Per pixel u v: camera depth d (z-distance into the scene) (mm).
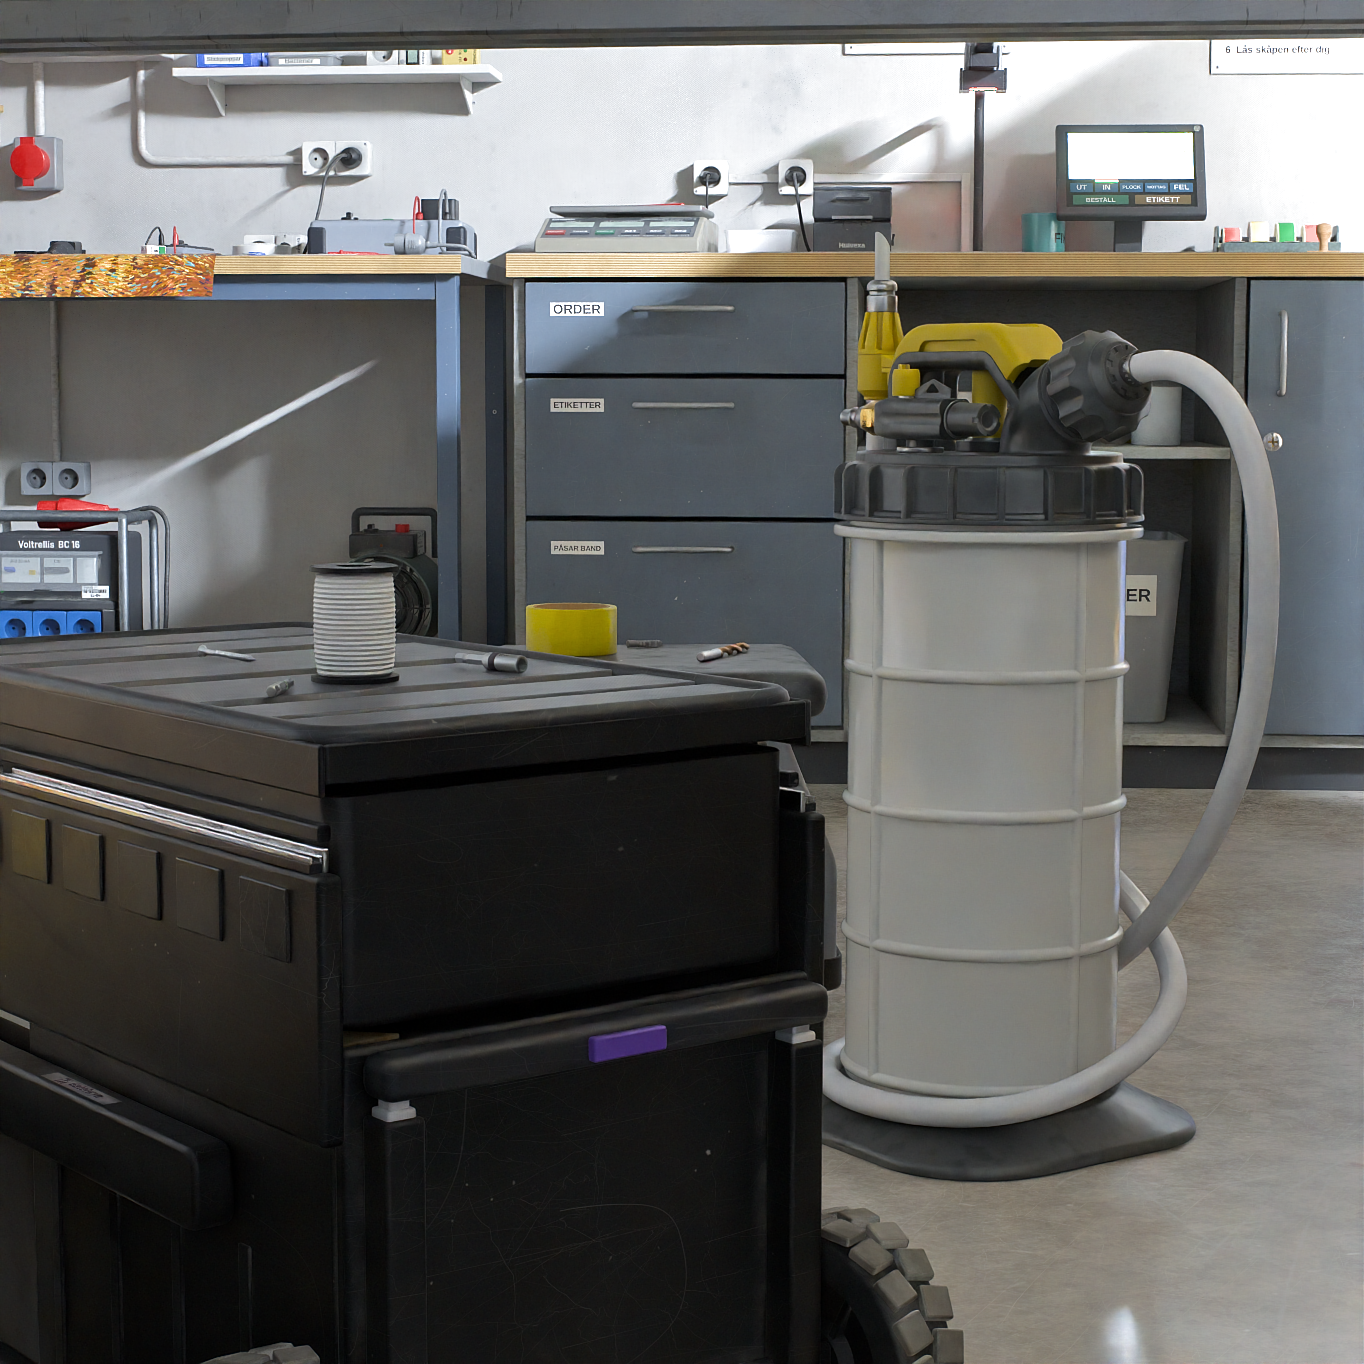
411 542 4876
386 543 4880
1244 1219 2214
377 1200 1403
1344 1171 2350
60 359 5264
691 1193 1556
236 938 1456
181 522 5278
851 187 4819
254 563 5275
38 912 1653
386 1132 1393
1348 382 4437
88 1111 1577
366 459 5234
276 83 5156
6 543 4923
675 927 1550
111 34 978
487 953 1471
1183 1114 2486
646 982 1722
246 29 972
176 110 5192
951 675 2347
